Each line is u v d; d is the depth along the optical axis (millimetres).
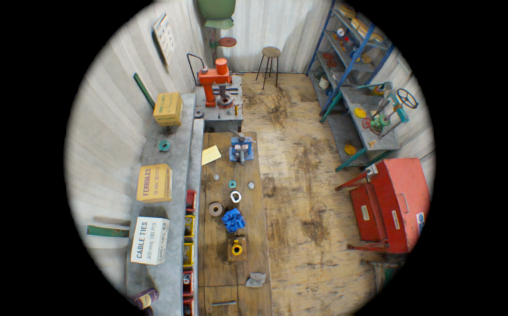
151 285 525
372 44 1564
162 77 981
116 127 575
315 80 2899
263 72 3108
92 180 452
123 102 656
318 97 2711
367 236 1621
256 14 2154
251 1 1970
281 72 3128
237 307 889
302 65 2991
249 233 1082
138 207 643
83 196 406
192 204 890
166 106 761
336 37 2129
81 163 427
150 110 845
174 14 1171
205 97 1708
